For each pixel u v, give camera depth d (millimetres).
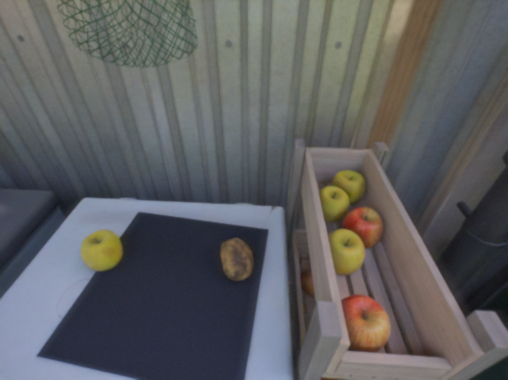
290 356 436
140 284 527
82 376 411
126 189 923
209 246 599
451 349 332
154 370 414
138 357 428
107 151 827
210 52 614
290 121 717
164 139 758
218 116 720
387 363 332
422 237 629
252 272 548
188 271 549
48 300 505
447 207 565
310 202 525
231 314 481
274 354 435
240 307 491
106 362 422
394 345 392
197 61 620
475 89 539
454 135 604
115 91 682
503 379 552
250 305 494
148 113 738
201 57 614
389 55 610
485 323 303
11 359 429
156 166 852
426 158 646
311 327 347
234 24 591
